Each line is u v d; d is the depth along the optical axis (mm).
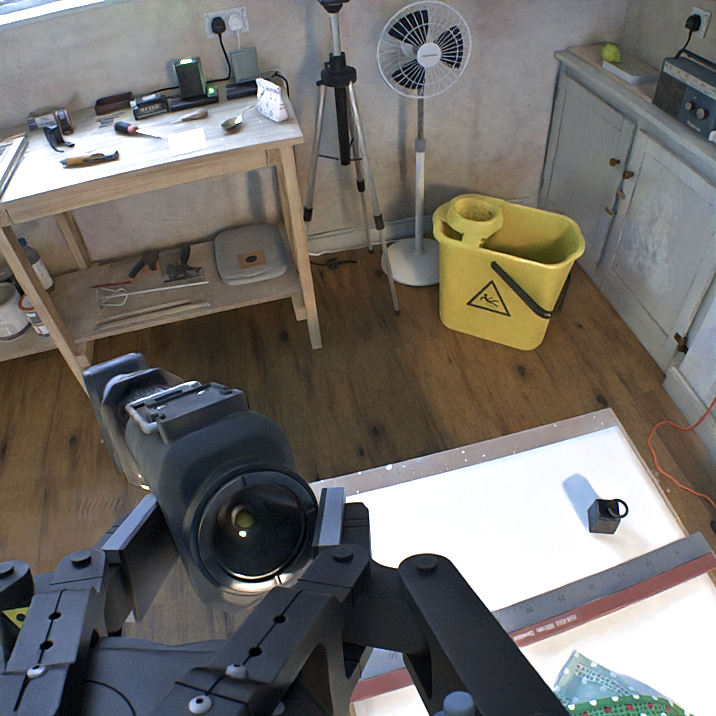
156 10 1656
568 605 726
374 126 2153
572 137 2144
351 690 110
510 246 2069
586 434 917
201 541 137
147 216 2197
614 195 1960
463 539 809
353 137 1936
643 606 714
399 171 2328
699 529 1514
